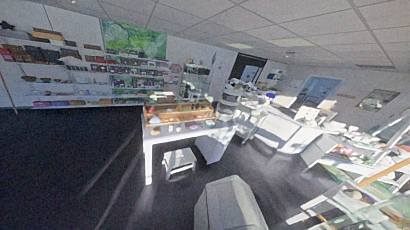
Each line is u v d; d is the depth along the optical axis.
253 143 2.413
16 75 2.126
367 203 0.862
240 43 2.573
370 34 1.215
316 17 1.043
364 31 1.170
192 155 1.562
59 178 1.280
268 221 1.180
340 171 1.997
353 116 3.811
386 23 0.974
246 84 2.389
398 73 3.120
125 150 1.772
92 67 2.459
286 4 0.920
